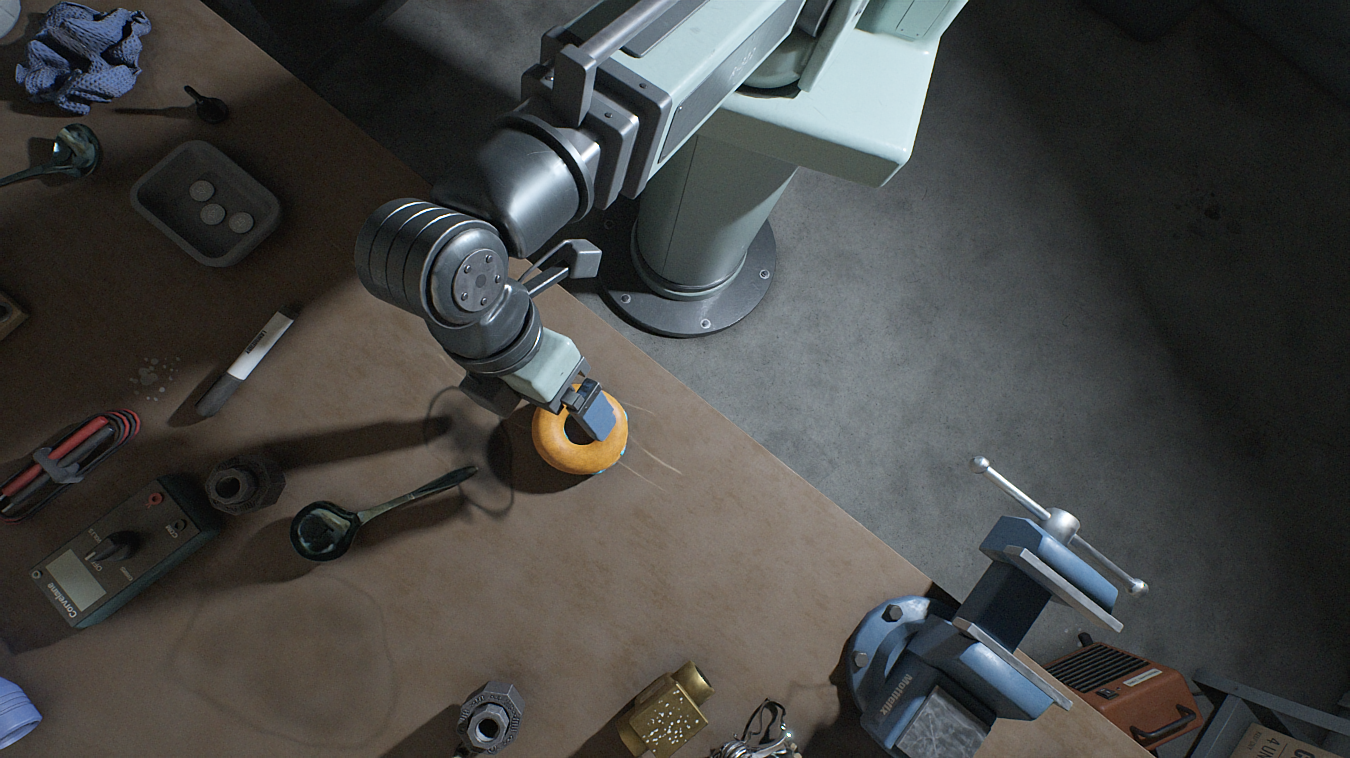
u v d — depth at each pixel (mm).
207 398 564
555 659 570
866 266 1609
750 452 617
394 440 589
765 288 1526
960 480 1538
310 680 549
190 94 589
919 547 1502
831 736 580
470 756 551
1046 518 570
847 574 606
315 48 1577
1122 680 1295
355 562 569
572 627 576
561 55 329
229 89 632
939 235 1642
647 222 1215
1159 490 1579
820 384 1547
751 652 586
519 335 393
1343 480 1628
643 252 1385
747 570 598
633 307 1489
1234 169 1756
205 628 549
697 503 604
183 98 626
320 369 594
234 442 577
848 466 1519
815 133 699
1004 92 1732
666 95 376
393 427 591
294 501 573
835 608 599
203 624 549
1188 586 1544
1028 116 1726
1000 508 1535
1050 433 1578
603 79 376
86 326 582
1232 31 1835
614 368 619
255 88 634
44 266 588
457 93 1590
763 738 574
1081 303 1646
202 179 611
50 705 529
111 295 589
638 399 616
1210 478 1596
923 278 1618
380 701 552
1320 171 1781
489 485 590
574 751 559
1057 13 1791
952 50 1740
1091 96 1754
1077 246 1673
